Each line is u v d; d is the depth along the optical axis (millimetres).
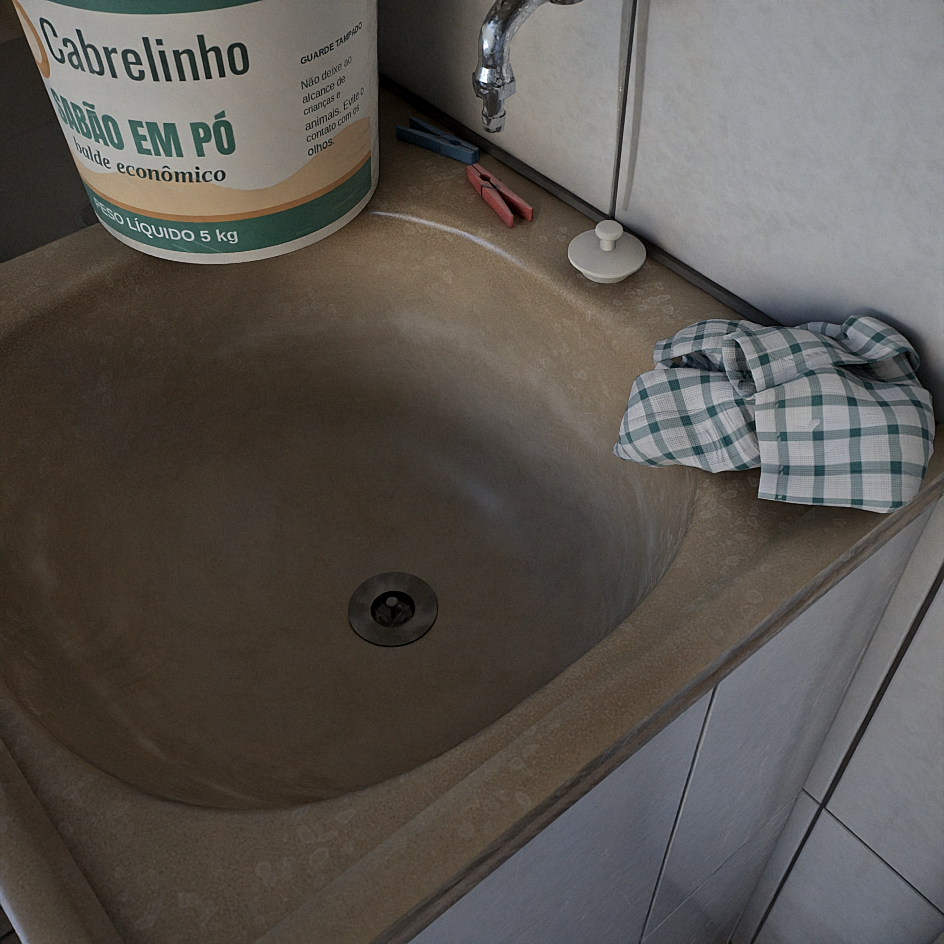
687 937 1053
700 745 662
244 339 876
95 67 675
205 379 869
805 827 1023
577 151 804
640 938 912
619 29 712
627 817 645
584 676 556
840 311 682
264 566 894
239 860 494
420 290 871
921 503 649
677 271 771
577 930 730
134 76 672
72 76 692
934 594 743
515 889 580
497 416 893
